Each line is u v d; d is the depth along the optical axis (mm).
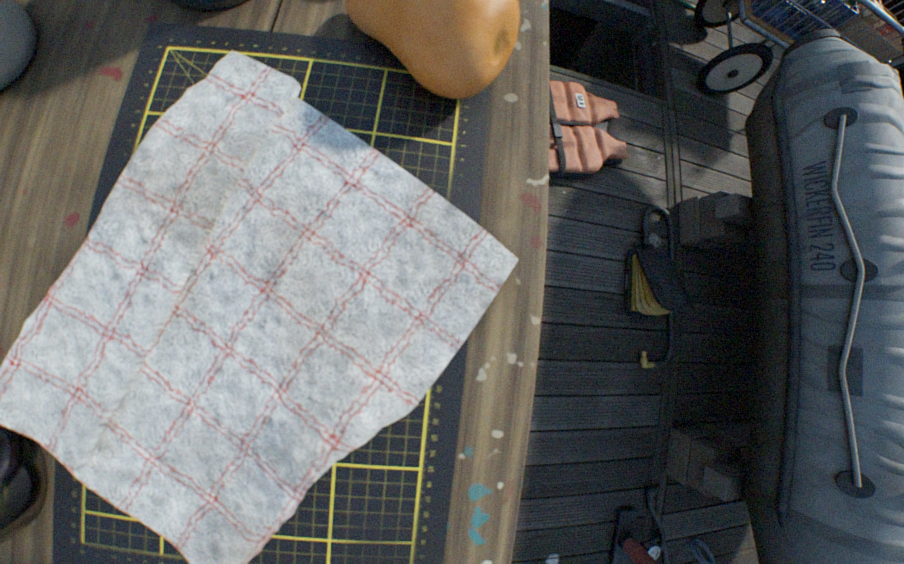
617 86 1147
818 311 590
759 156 767
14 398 103
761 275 757
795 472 579
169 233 124
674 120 1181
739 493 766
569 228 1045
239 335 129
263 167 137
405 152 153
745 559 1059
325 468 120
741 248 1179
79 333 113
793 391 608
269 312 132
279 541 126
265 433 123
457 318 145
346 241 141
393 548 134
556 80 1100
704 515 1041
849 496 488
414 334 141
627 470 1003
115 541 113
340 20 157
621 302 1053
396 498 137
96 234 115
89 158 130
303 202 139
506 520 147
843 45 608
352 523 133
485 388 151
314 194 140
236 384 127
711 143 1207
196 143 128
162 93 136
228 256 131
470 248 149
